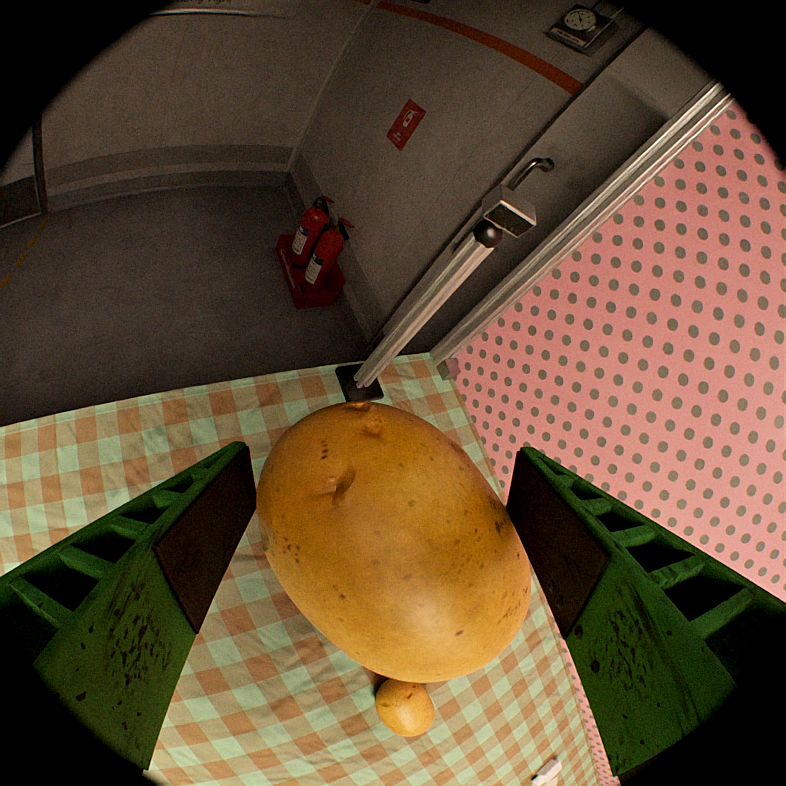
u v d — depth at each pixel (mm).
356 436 82
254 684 278
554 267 423
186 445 375
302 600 77
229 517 75
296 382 487
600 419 412
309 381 498
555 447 479
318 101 1545
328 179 1637
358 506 73
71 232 1167
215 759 191
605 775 310
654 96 378
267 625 325
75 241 1169
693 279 270
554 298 440
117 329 1176
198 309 1420
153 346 1243
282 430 447
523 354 502
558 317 441
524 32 567
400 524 72
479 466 575
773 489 199
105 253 1255
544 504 73
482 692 384
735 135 146
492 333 544
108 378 1085
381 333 1426
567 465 465
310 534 73
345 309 1735
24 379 841
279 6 786
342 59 1281
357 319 1669
